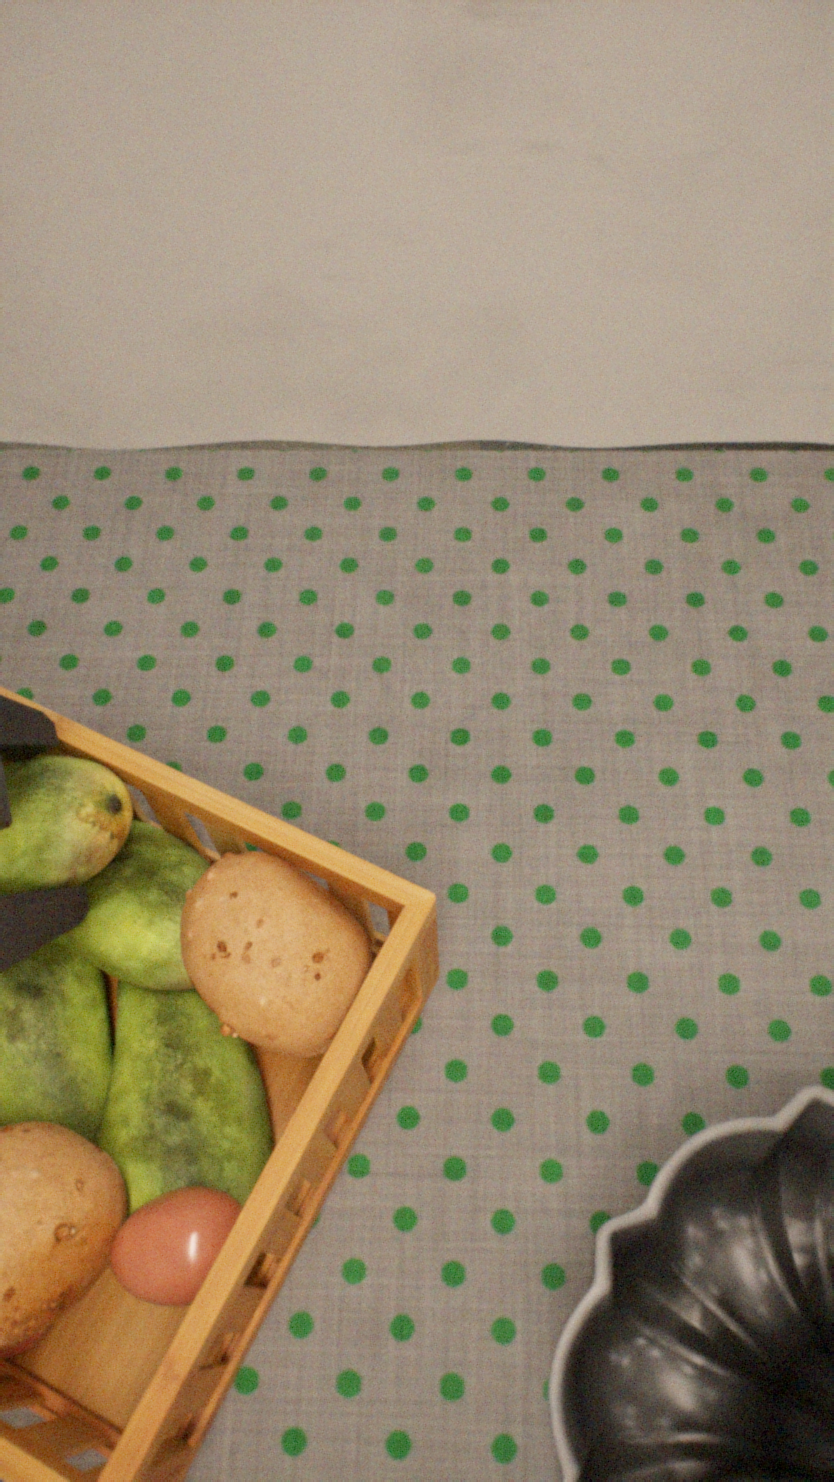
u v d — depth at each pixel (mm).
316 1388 518
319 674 673
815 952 595
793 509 712
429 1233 544
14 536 721
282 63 517
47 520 725
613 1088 569
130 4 497
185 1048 523
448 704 662
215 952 460
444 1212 547
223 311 651
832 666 665
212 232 603
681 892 611
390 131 544
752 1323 514
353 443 742
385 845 627
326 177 567
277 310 649
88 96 533
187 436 740
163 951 516
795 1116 467
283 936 455
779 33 499
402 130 544
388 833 630
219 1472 505
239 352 679
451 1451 506
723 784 636
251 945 455
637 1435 496
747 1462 487
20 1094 522
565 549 705
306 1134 444
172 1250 442
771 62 510
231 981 455
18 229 597
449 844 626
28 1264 427
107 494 732
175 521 722
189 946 471
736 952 596
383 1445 508
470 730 655
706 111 530
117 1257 452
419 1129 564
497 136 549
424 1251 540
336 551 709
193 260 619
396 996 514
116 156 561
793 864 615
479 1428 509
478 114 539
